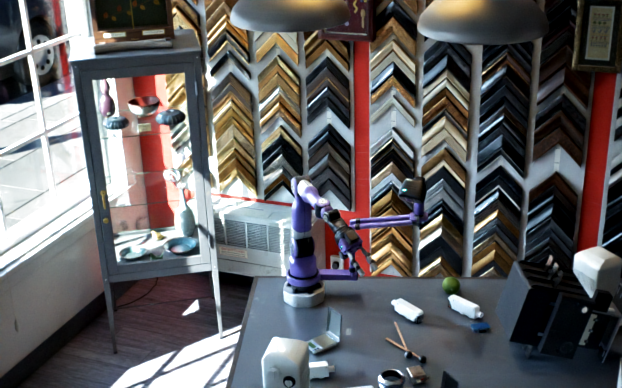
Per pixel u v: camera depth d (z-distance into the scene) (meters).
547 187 4.060
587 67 3.738
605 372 2.636
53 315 4.299
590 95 3.844
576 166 3.992
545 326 2.634
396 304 2.968
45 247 4.126
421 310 2.903
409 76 4.095
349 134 4.349
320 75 4.255
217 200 4.745
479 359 2.716
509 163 4.085
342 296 3.094
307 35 4.196
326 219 2.675
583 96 3.835
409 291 3.113
